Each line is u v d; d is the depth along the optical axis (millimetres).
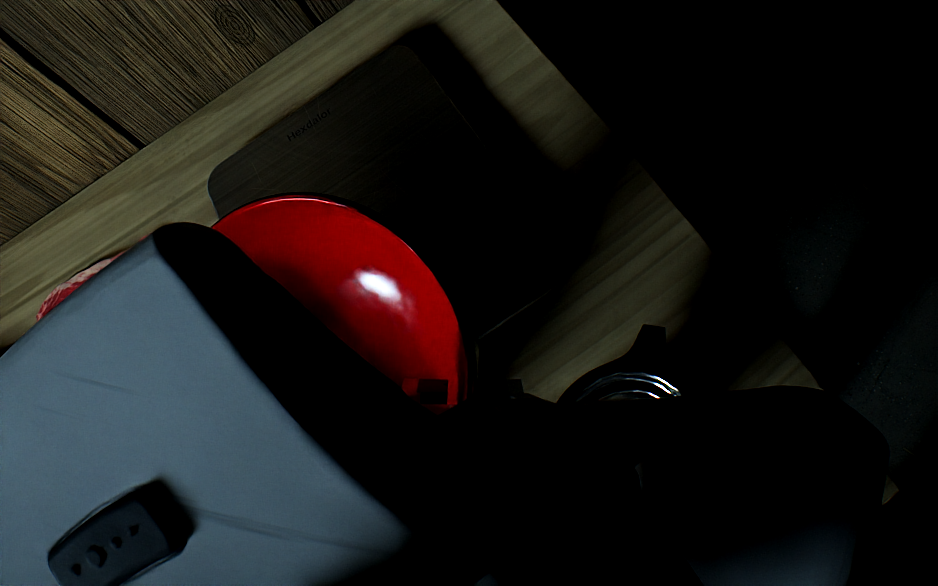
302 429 76
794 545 104
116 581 74
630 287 446
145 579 74
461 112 579
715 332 403
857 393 872
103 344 87
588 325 444
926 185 884
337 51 667
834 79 1050
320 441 75
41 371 89
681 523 110
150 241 93
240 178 611
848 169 1064
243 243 270
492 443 81
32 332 94
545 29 845
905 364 856
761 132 1189
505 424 92
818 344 947
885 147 949
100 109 655
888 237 977
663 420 159
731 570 106
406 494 71
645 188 479
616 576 67
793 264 1038
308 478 73
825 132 1115
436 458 84
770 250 1071
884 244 975
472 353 207
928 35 819
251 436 77
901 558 695
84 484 81
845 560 101
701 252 436
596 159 508
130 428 82
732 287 414
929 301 887
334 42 675
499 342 464
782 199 1107
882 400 845
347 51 662
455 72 603
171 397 82
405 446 80
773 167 1145
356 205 234
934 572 656
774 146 1164
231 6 643
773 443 135
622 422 162
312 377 86
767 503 107
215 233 104
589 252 473
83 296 92
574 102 541
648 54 977
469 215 509
